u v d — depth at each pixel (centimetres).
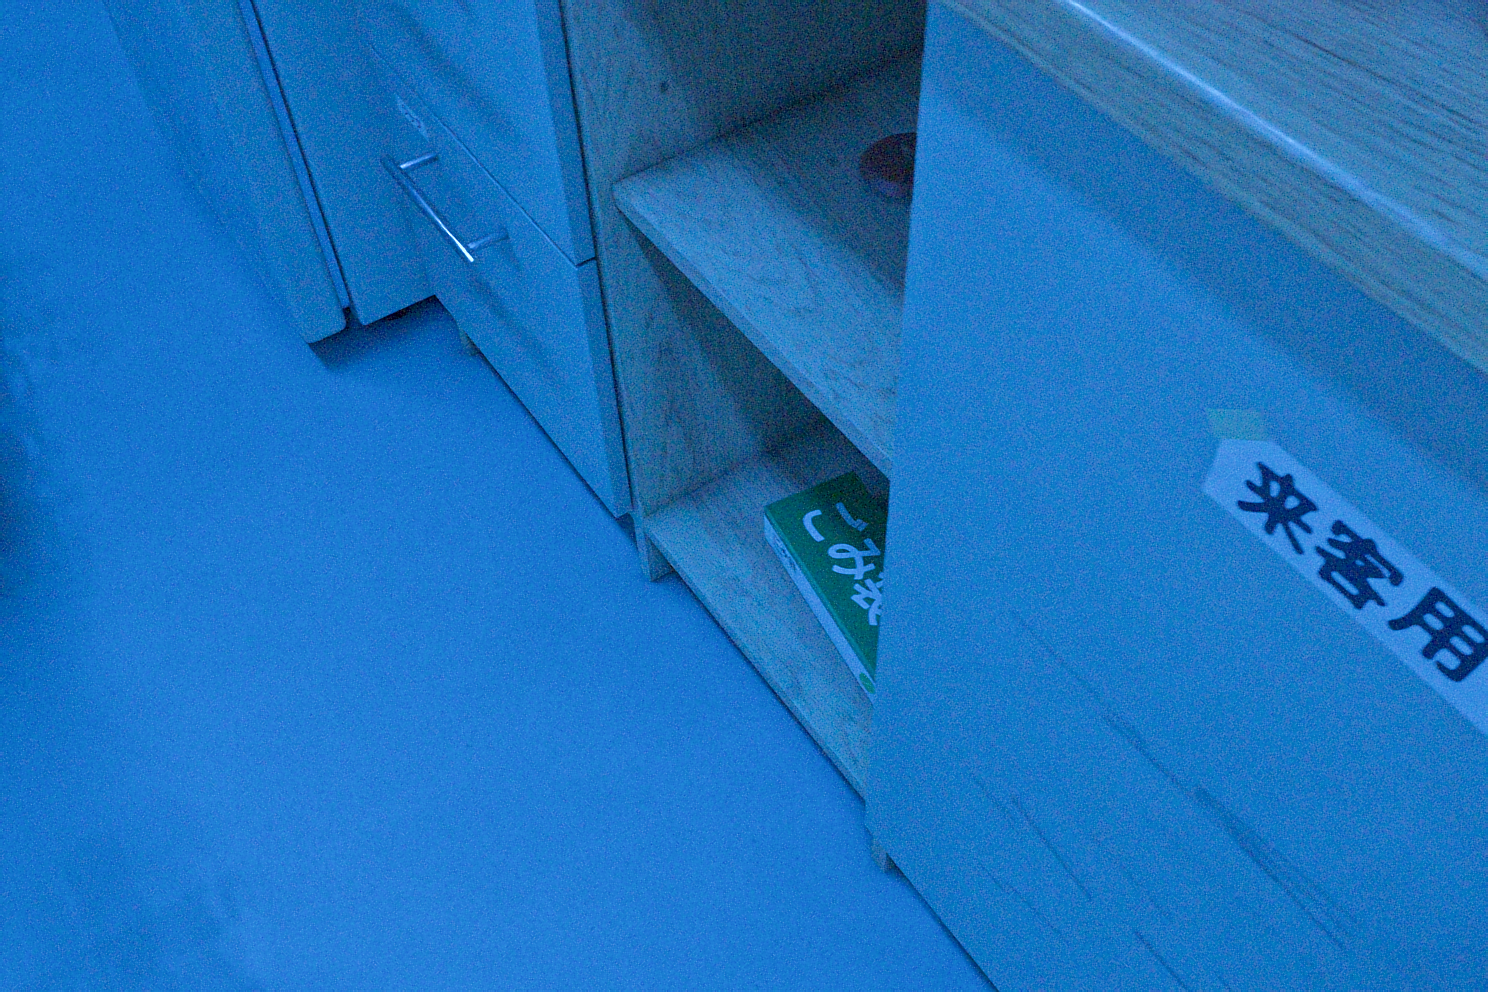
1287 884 61.2
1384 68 41.1
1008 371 61.2
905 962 110.9
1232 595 55.0
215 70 125.3
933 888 100.7
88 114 186.8
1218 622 56.6
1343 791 54.8
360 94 135.2
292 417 150.5
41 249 169.5
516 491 143.0
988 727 80.0
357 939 113.5
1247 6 43.4
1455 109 39.8
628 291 107.5
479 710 126.7
